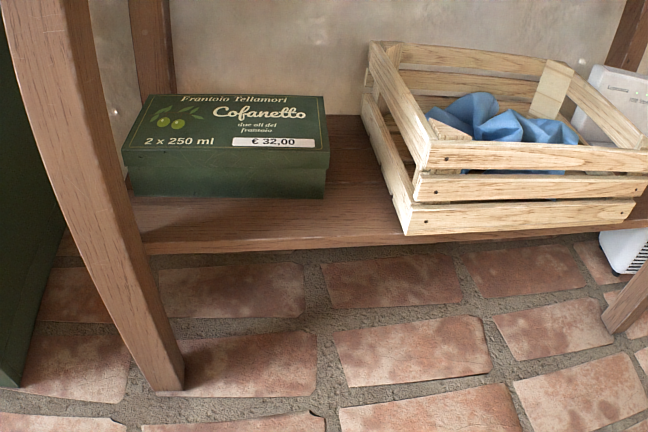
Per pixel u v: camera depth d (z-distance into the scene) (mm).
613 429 592
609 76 606
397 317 749
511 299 796
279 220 495
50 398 556
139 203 493
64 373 591
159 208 491
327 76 744
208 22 642
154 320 472
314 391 634
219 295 744
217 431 567
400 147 589
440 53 594
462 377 668
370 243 502
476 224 481
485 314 766
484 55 603
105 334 659
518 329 742
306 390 632
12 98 578
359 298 769
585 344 722
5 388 545
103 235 364
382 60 528
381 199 538
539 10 692
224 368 644
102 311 687
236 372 642
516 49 747
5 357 524
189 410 587
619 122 515
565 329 746
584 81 581
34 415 526
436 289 798
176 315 704
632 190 485
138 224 469
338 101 783
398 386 651
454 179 427
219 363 649
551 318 764
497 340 726
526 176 445
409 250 869
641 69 802
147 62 571
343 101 785
